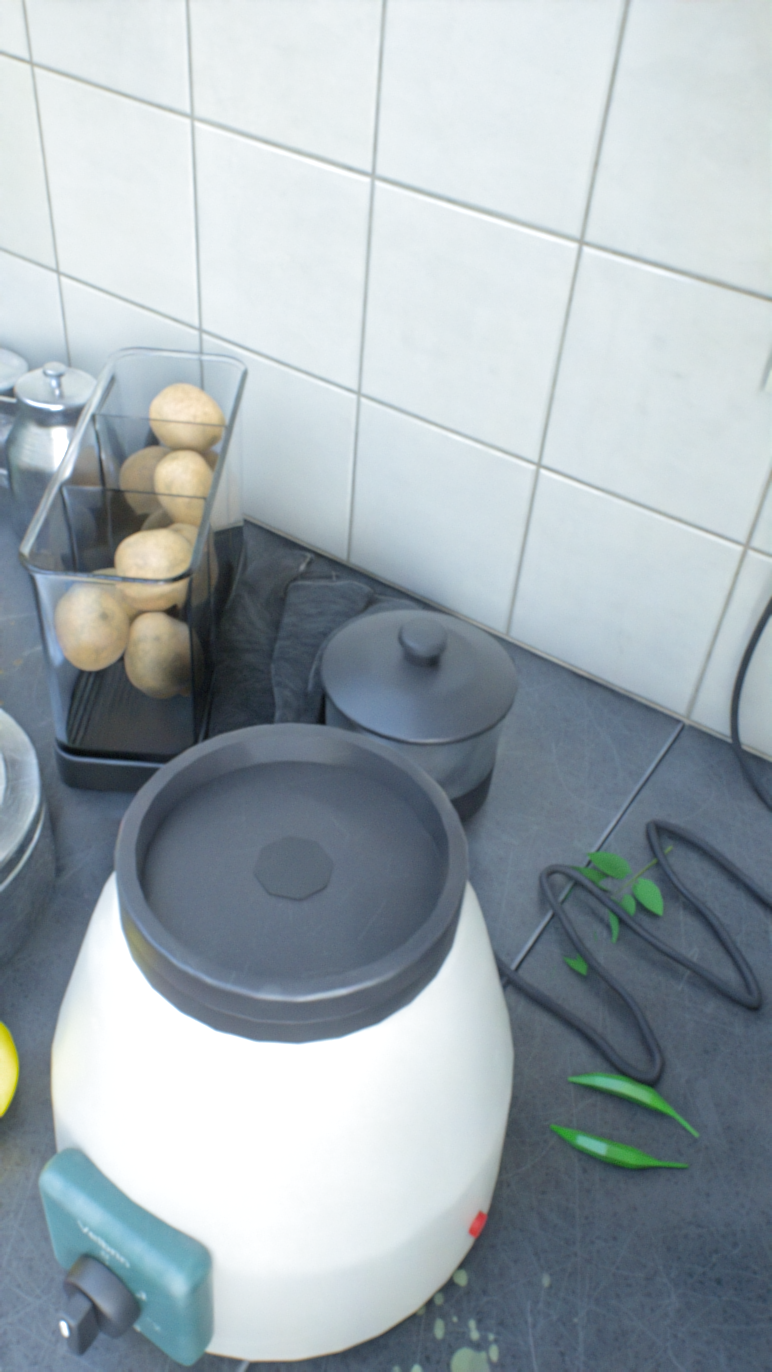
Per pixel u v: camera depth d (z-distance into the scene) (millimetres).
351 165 758
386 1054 428
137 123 837
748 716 812
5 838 623
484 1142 492
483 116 692
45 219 939
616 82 642
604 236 689
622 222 679
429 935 421
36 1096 599
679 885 722
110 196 887
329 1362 520
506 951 685
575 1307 544
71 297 970
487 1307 541
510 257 729
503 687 717
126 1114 448
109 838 725
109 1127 457
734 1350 537
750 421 699
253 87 769
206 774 485
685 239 664
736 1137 612
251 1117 423
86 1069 466
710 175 639
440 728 686
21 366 976
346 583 860
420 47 692
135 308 936
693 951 696
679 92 627
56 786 754
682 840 761
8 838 623
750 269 653
